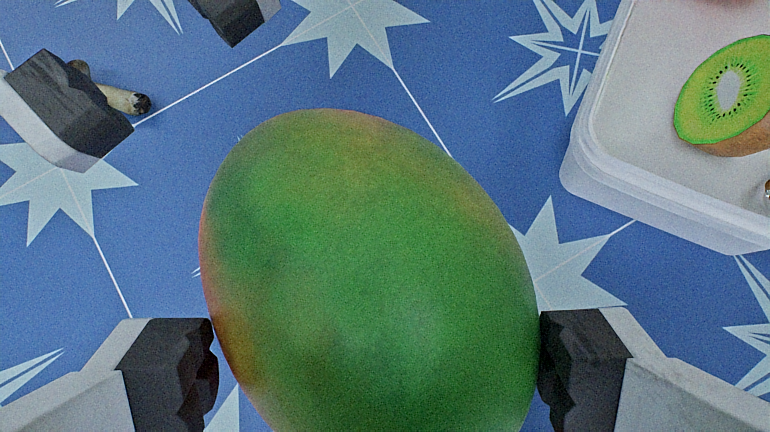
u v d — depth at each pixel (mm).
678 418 78
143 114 376
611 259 339
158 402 86
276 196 87
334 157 91
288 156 94
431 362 71
